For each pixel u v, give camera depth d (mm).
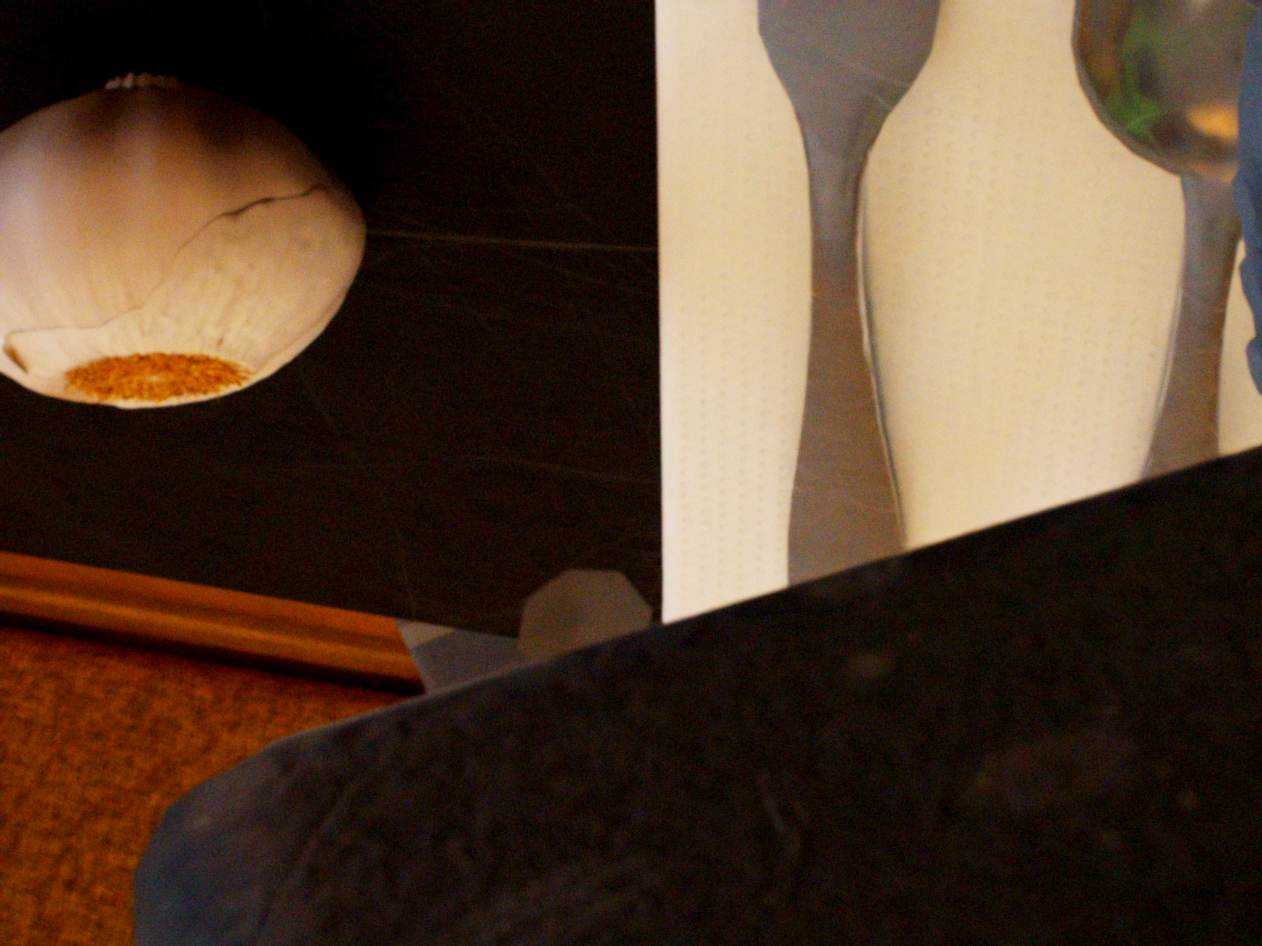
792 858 53
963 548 58
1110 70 440
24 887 1142
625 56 476
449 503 571
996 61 454
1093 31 434
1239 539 57
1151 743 54
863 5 447
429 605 596
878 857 53
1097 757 54
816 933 52
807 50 452
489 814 55
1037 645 56
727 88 471
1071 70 452
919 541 542
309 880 55
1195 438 491
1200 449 493
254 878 55
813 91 455
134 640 1224
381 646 1197
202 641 1214
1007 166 469
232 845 56
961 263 487
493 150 498
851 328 489
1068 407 506
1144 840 52
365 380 549
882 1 446
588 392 538
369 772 56
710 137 480
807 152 462
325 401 556
